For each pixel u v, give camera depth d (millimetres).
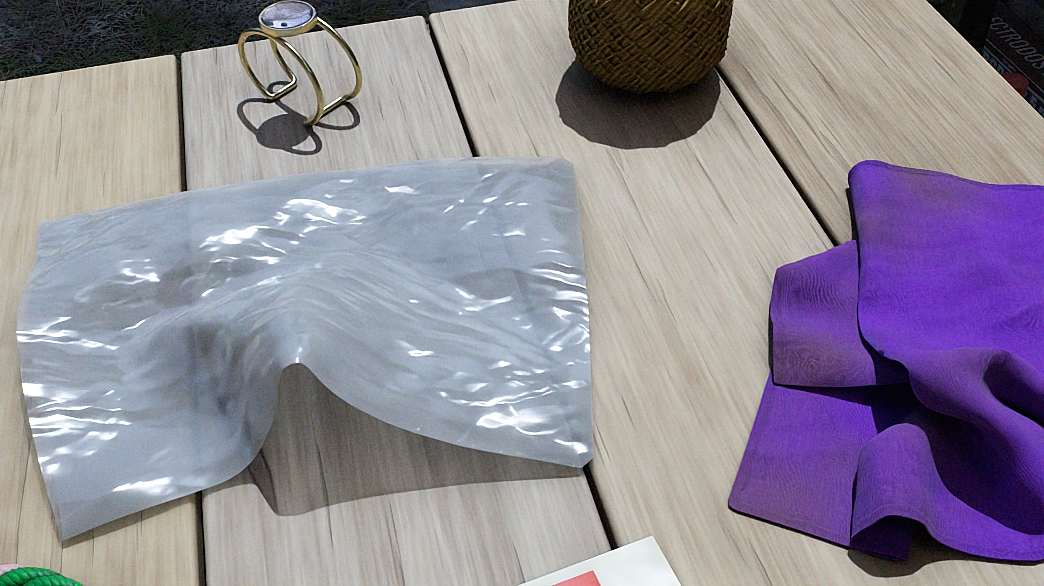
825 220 496
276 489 400
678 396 425
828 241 485
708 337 447
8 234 505
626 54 533
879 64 581
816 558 373
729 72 580
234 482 403
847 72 576
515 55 597
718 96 564
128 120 565
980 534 376
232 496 398
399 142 545
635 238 490
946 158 523
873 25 608
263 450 413
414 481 401
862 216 476
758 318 453
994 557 369
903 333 431
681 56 535
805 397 421
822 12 619
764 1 629
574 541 381
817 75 575
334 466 407
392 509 393
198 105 573
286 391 433
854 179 499
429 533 385
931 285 457
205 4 2390
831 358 423
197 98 577
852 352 425
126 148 548
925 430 388
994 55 1728
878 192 484
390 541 383
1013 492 375
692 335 448
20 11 2420
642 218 499
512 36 610
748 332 448
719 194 510
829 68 579
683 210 502
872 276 454
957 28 1129
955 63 579
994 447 380
